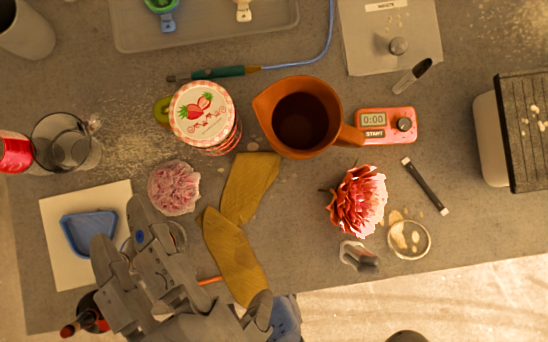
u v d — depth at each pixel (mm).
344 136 518
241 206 627
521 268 1528
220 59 639
